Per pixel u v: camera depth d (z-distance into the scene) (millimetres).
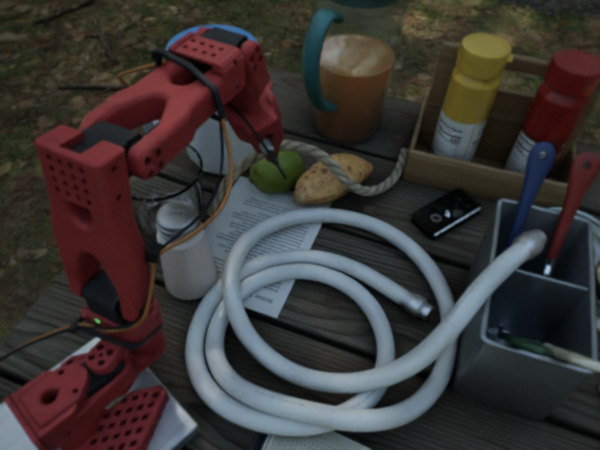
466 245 598
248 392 420
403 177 662
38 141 295
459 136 604
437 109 654
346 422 405
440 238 604
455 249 594
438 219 617
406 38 2359
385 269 572
